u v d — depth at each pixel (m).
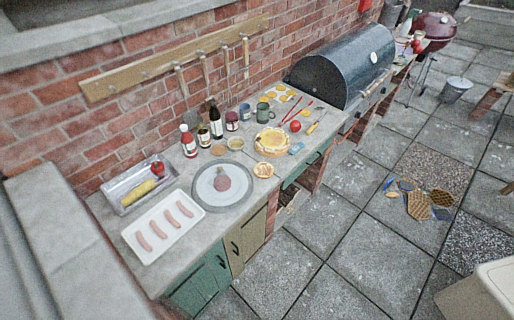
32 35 0.763
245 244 1.404
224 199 1.038
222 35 1.179
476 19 4.084
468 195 2.176
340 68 1.421
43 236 0.719
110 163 1.122
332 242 1.893
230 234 1.143
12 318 0.519
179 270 0.908
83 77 0.861
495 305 1.215
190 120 1.277
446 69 3.656
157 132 1.229
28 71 0.750
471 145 2.591
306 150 1.317
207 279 1.241
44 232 0.727
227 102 1.503
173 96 1.184
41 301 0.614
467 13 4.116
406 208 2.088
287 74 1.848
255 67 1.523
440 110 2.996
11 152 0.827
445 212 2.047
